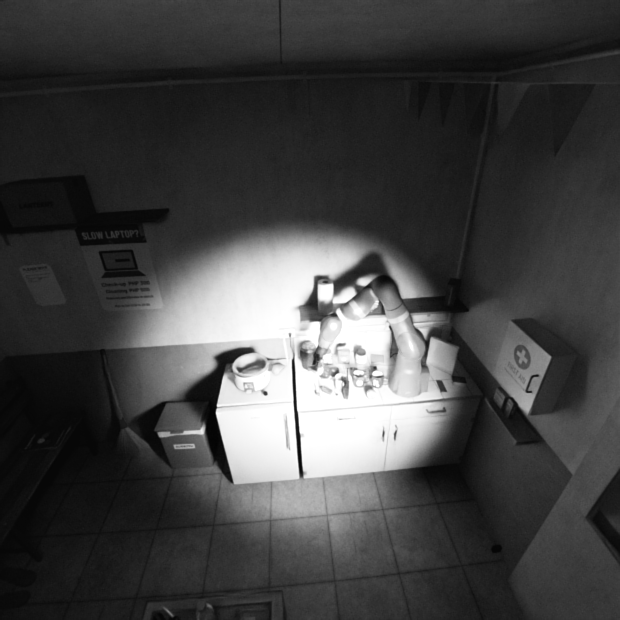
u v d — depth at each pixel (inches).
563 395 58.98
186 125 70.10
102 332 93.40
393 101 70.78
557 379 57.69
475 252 85.27
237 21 36.90
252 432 87.71
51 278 84.32
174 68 64.27
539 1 32.08
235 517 91.49
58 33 36.43
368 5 33.22
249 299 91.81
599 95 47.45
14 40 37.38
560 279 58.08
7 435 93.05
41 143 69.33
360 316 76.36
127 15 32.54
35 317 89.47
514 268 70.41
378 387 88.23
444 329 101.30
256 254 85.59
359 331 99.46
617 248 46.94
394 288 73.03
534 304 65.10
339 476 101.37
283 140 73.03
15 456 90.15
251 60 60.50
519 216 67.59
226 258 85.50
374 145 74.89
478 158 77.28
